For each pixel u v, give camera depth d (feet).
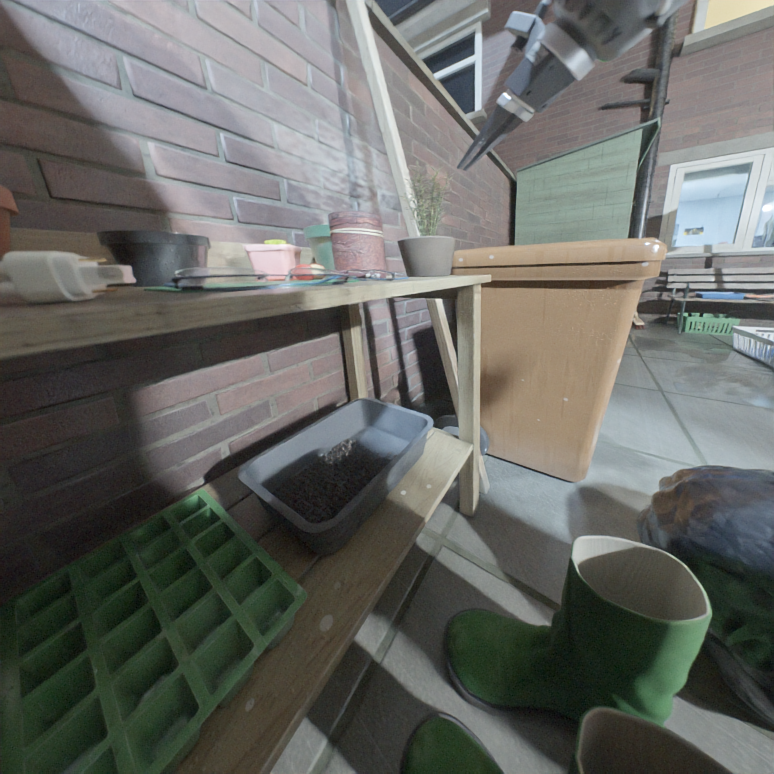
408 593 1.703
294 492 1.574
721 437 3.136
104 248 1.234
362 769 1.101
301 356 2.247
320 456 1.888
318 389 2.428
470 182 4.966
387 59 2.808
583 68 0.900
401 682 1.331
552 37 0.848
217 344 1.716
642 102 8.117
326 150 2.276
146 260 1.078
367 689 1.313
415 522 1.394
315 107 2.158
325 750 1.151
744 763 1.094
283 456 1.674
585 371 2.129
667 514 1.478
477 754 1.061
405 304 3.498
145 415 1.462
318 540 1.174
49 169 1.132
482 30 10.102
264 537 1.335
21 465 1.139
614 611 0.929
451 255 1.592
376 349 3.069
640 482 2.521
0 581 1.122
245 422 1.907
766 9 6.482
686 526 1.355
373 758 1.126
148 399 1.461
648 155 8.211
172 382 1.542
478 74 10.361
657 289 9.130
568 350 2.149
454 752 1.063
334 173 2.375
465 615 1.494
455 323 4.940
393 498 1.544
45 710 0.778
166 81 1.409
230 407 1.816
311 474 1.732
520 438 2.614
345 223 1.351
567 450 2.401
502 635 1.384
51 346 0.326
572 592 1.081
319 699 1.286
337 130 2.362
